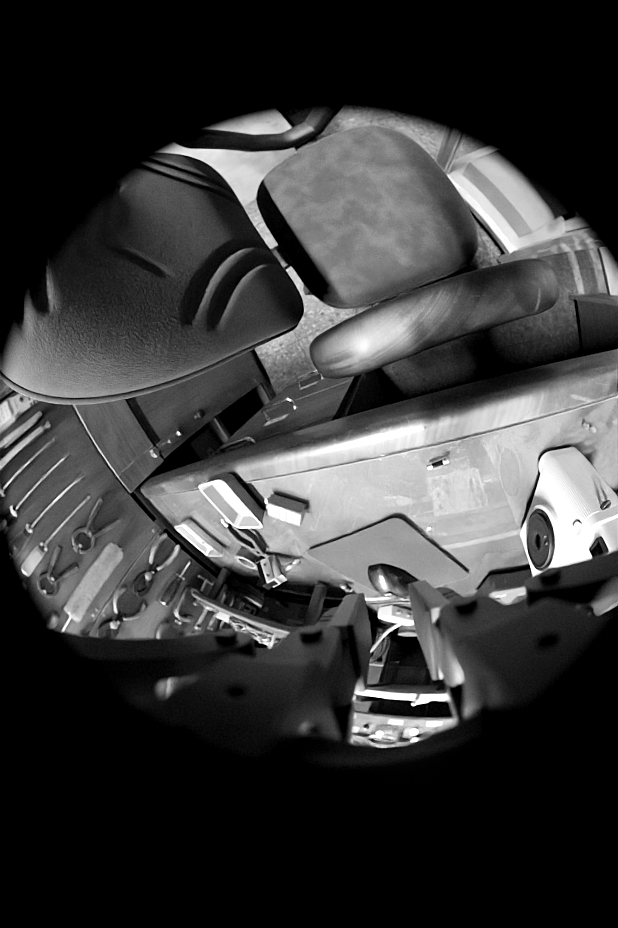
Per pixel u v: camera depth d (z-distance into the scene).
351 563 0.312
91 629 0.174
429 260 0.319
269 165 0.371
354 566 0.317
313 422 0.425
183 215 0.142
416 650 0.644
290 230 0.338
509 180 0.184
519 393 0.133
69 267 0.056
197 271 0.163
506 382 0.147
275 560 0.354
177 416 0.578
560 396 0.116
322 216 0.310
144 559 0.381
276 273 0.257
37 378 0.060
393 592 0.275
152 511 0.461
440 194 0.220
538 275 0.111
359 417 0.211
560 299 0.478
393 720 0.235
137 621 0.288
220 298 0.186
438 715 0.332
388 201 0.262
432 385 0.892
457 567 0.265
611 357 0.087
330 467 0.216
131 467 0.419
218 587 0.481
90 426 0.327
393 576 0.279
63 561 0.192
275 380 1.068
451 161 0.222
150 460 0.473
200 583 0.497
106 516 0.328
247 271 0.217
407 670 0.576
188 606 0.432
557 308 0.507
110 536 0.322
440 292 0.157
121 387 0.123
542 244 0.244
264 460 0.236
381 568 0.286
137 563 0.360
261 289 0.223
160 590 0.384
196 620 0.431
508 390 0.139
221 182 0.178
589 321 0.389
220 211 0.184
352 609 0.053
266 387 1.054
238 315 0.198
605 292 0.316
